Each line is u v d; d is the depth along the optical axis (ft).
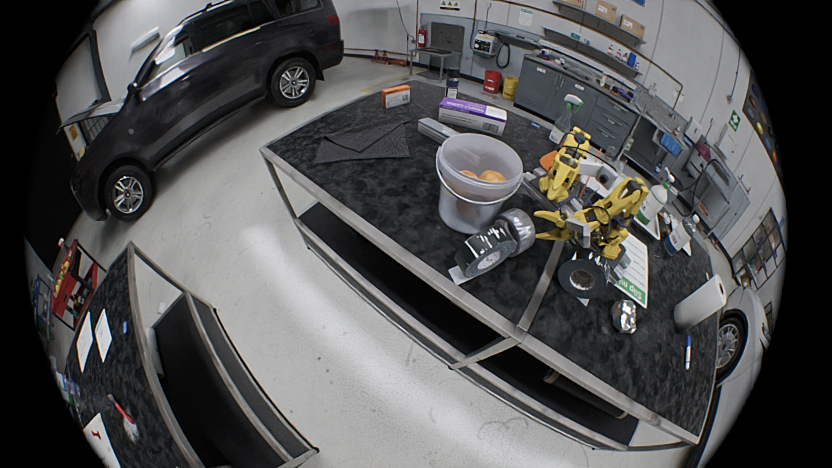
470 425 2.970
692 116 4.158
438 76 12.807
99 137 2.551
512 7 7.779
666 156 6.570
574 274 1.661
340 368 3.597
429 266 1.872
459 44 11.350
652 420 0.748
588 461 1.986
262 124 9.159
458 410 3.157
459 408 3.179
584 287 1.558
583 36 6.530
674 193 6.060
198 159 7.798
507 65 10.535
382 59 15.581
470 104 3.175
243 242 5.157
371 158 2.710
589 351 1.357
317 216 4.324
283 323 4.028
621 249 1.773
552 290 1.717
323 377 3.470
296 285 4.547
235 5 4.688
